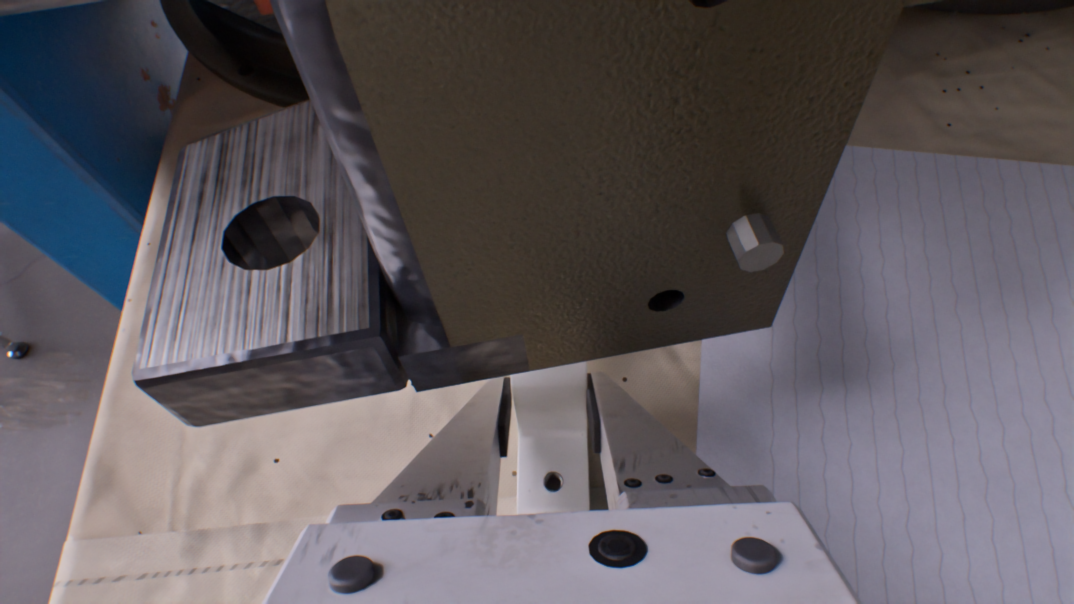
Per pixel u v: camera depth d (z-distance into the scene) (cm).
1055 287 22.6
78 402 106.7
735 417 20.9
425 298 9.4
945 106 26.8
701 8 5.9
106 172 26.5
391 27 5.5
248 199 11.0
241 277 10.0
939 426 20.4
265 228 11.4
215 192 11.1
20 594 93.1
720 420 20.8
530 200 7.5
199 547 19.6
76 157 24.9
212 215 10.8
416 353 9.8
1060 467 19.6
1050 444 20.0
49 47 24.4
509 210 7.6
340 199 10.8
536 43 5.9
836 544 18.8
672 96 6.7
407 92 6.1
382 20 5.5
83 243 28.8
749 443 20.4
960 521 19.0
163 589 19.1
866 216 24.3
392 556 9.4
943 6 27.5
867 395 21.0
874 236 23.9
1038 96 26.8
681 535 9.6
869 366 21.5
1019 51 28.0
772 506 10.2
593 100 6.5
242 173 11.3
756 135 7.3
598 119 6.7
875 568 18.5
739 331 11.0
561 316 9.7
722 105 6.9
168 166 26.6
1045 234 23.6
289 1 5.8
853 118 7.4
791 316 22.5
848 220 24.3
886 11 6.3
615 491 13.4
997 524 18.9
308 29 6.0
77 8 26.6
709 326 10.7
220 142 11.8
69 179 25.5
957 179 24.9
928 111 26.7
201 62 29.3
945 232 23.8
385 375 10.1
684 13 5.9
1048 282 22.7
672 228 8.4
